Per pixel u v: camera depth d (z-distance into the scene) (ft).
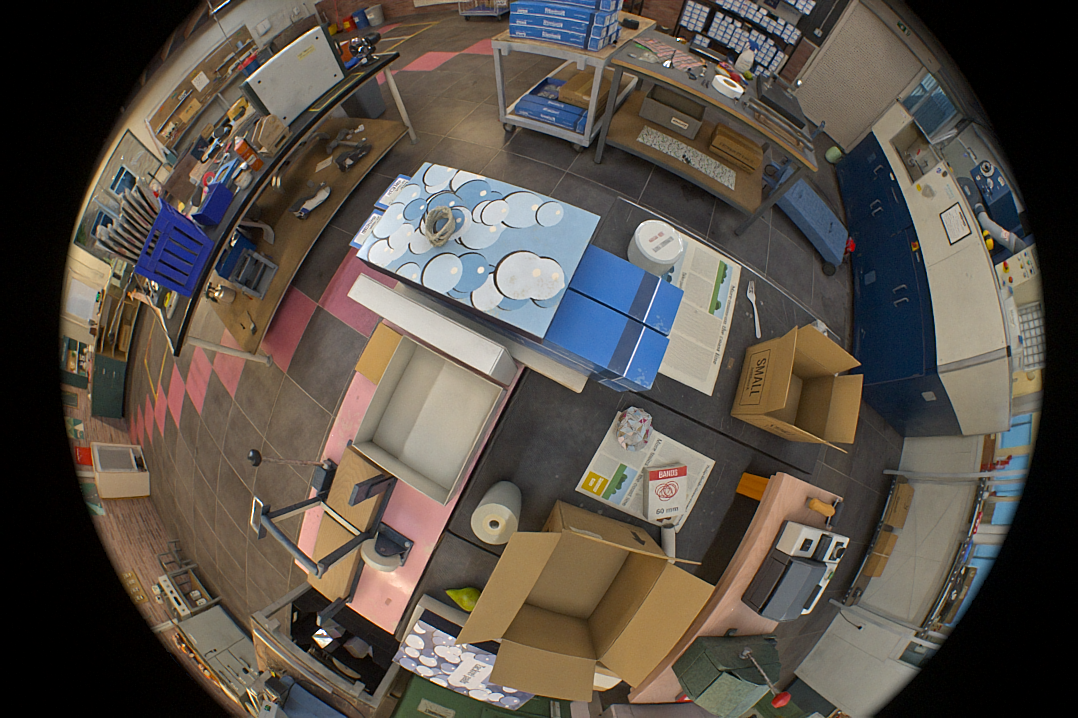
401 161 5.499
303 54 1.879
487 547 1.812
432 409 1.998
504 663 1.039
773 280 5.274
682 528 1.888
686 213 5.460
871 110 4.411
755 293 2.326
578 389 1.812
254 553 3.356
